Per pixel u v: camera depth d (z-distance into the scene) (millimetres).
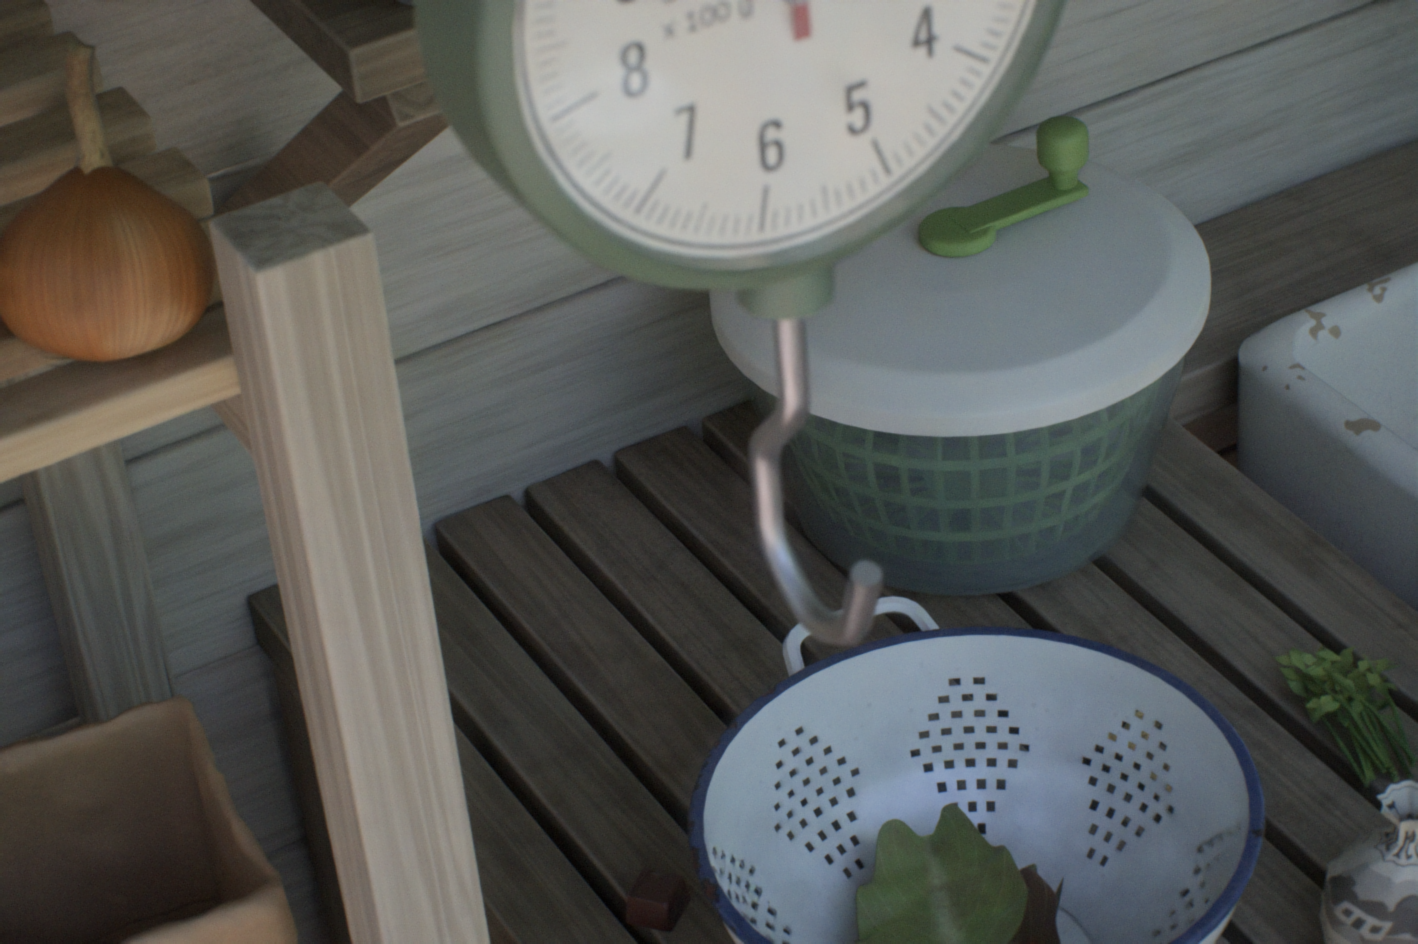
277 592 1743
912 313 1620
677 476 1802
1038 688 1499
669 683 1657
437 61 703
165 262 1140
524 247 1731
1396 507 1726
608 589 1741
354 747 1227
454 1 685
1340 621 1656
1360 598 1670
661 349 1813
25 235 1139
